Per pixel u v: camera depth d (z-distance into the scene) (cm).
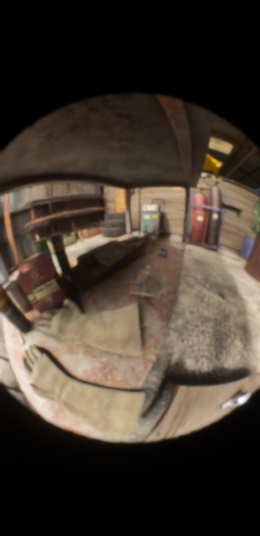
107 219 184.2
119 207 233.9
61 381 7.6
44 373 7.0
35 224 99.5
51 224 150.2
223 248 145.8
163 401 12.0
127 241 88.8
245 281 62.2
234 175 166.4
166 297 32.6
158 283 39.2
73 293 34.6
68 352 15.8
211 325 38.7
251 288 51.7
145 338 21.0
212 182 107.2
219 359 20.8
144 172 47.3
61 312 23.1
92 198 213.5
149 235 203.3
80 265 53.8
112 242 73.0
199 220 126.9
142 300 32.1
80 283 40.0
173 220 194.7
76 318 23.5
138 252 66.3
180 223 190.0
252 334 20.2
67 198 154.3
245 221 101.4
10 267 92.7
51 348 15.2
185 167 26.7
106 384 10.6
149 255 61.9
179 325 43.5
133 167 39.8
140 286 38.1
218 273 79.7
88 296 33.7
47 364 9.5
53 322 19.6
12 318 11.8
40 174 19.4
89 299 32.5
